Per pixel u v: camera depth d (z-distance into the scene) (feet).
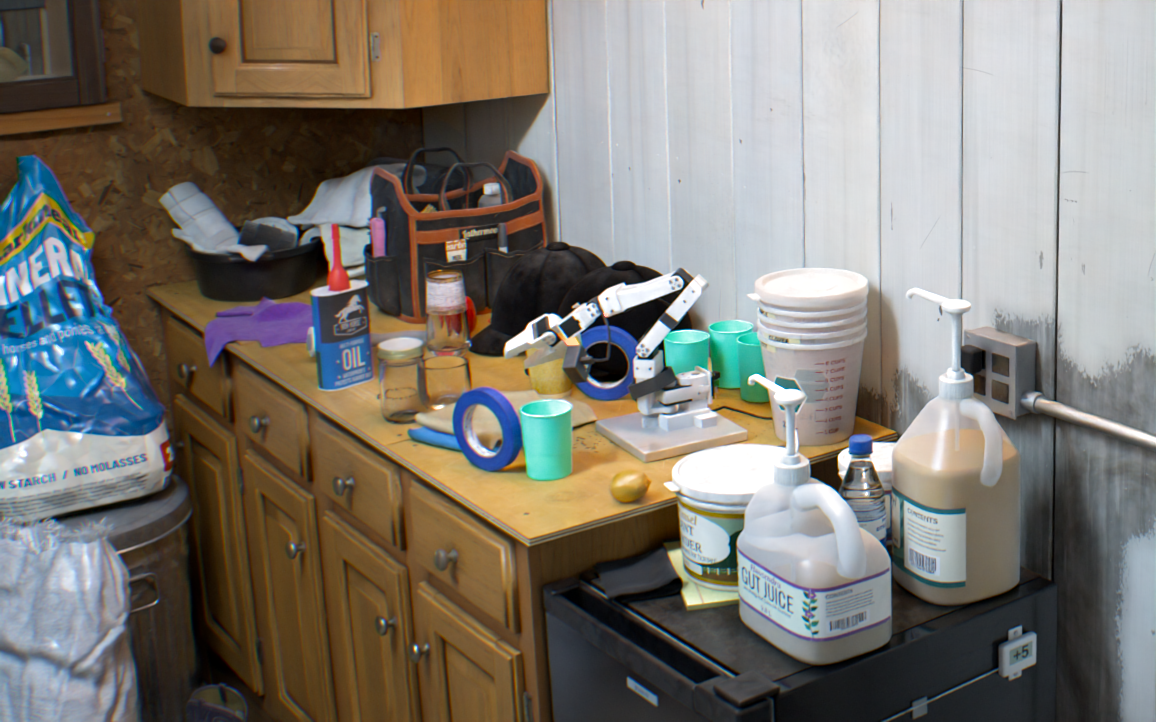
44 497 9.438
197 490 10.809
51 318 9.917
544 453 7.836
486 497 7.644
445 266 10.270
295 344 9.865
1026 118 7.718
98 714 8.905
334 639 9.429
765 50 9.087
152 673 9.930
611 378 9.403
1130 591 7.613
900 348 8.575
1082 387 7.672
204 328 10.155
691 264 9.876
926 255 8.338
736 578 7.344
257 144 11.448
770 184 9.203
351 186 11.229
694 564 7.404
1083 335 7.626
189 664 10.313
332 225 9.005
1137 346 7.398
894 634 7.067
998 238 7.950
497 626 7.771
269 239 10.754
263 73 10.031
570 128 10.711
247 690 10.840
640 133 10.106
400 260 10.308
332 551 9.059
